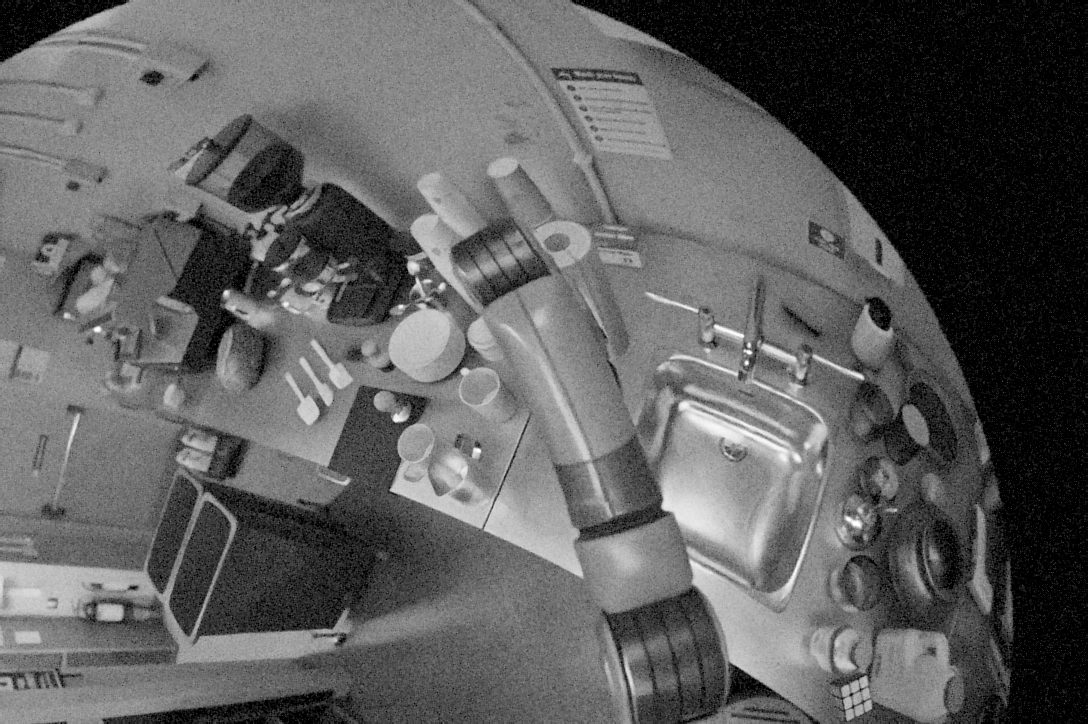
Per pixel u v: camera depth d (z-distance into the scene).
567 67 0.206
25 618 2.747
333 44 0.280
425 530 1.940
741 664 0.515
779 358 0.394
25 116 0.350
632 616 0.253
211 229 1.214
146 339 1.719
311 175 0.776
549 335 0.231
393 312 0.850
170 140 0.633
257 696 1.769
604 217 0.552
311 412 1.110
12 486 2.326
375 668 2.116
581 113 0.306
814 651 0.384
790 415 0.452
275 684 1.837
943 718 0.159
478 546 1.775
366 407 0.996
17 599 2.643
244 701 1.729
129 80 0.342
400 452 0.831
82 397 2.327
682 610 0.235
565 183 0.522
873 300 0.168
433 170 0.642
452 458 0.786
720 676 0.215
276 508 1.866
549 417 0.258
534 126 0.393
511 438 0.774
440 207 0.652
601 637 0.270
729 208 0.325
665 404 0.665
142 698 1.385
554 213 0.554
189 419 1.585
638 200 0.460
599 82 0.209
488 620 1.747
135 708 1.369
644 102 0.204
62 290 1.844
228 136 0.497
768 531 0.571
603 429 0.237
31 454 2.322
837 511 0.382
